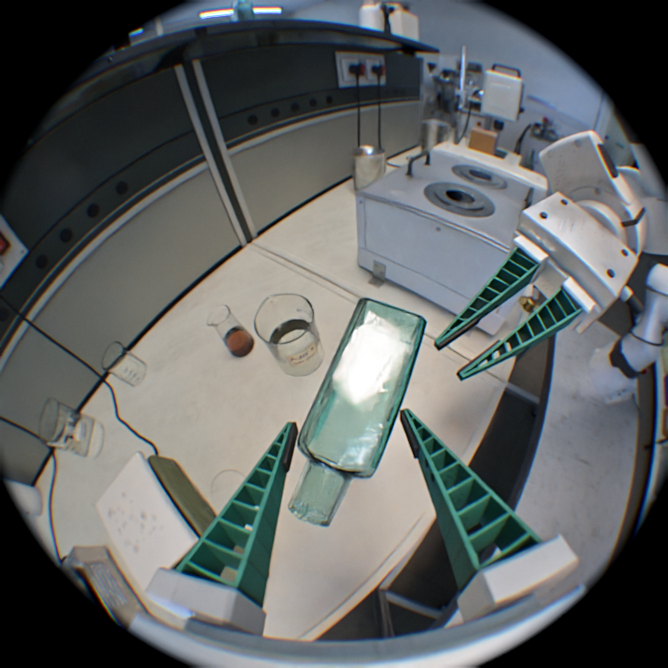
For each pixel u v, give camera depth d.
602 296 0.093
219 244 0.621
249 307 0.553
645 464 0.651
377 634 0.366
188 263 0.572
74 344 0.381
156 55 0.194
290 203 0.739
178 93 0.292
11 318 0.215
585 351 0.513
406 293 0.528
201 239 0.567
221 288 0.603
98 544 0.247
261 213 0.675
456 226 0.336
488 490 0.059
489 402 0.375
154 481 0.258
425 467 0.085
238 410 0.421
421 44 0.517
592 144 0.081
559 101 1.332
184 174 0.428
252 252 0.670
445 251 0.381
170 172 0.400
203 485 0.346
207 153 0.437
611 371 0.393
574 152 0.101
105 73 0.141
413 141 1.068
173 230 0.490
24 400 0.273
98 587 0.141
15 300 0.216
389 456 0.355
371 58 0.538
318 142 0.666
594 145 0.080
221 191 0.528
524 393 1.065
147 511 0.229
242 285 0.598
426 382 0.415
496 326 0.409
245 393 0.438
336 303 0.531
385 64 0.600
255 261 0.645
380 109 0.710
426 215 0.356
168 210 0.452
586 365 0.490
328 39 0.464
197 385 0.456
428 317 0.488
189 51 0.256
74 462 0.354
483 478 0.989
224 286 0.605
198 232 0.549
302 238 0.677
